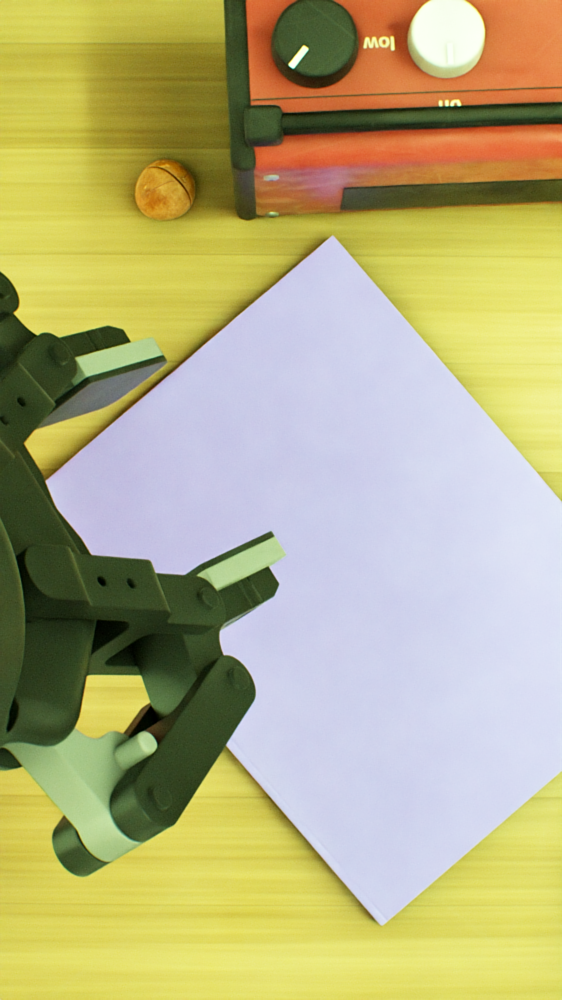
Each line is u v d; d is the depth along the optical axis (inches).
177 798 16.43
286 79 30.59
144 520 34.59
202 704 17.31
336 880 34.84
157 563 34.57
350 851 34.46
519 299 35.20
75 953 34.74
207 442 34.65
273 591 19.38
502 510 34.68
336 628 34.58
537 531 34.67
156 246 35.14
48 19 35.24
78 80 35.22
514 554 34.66
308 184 32.03
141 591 17.12
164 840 34.83
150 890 34.80
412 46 30.22
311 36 29.98
